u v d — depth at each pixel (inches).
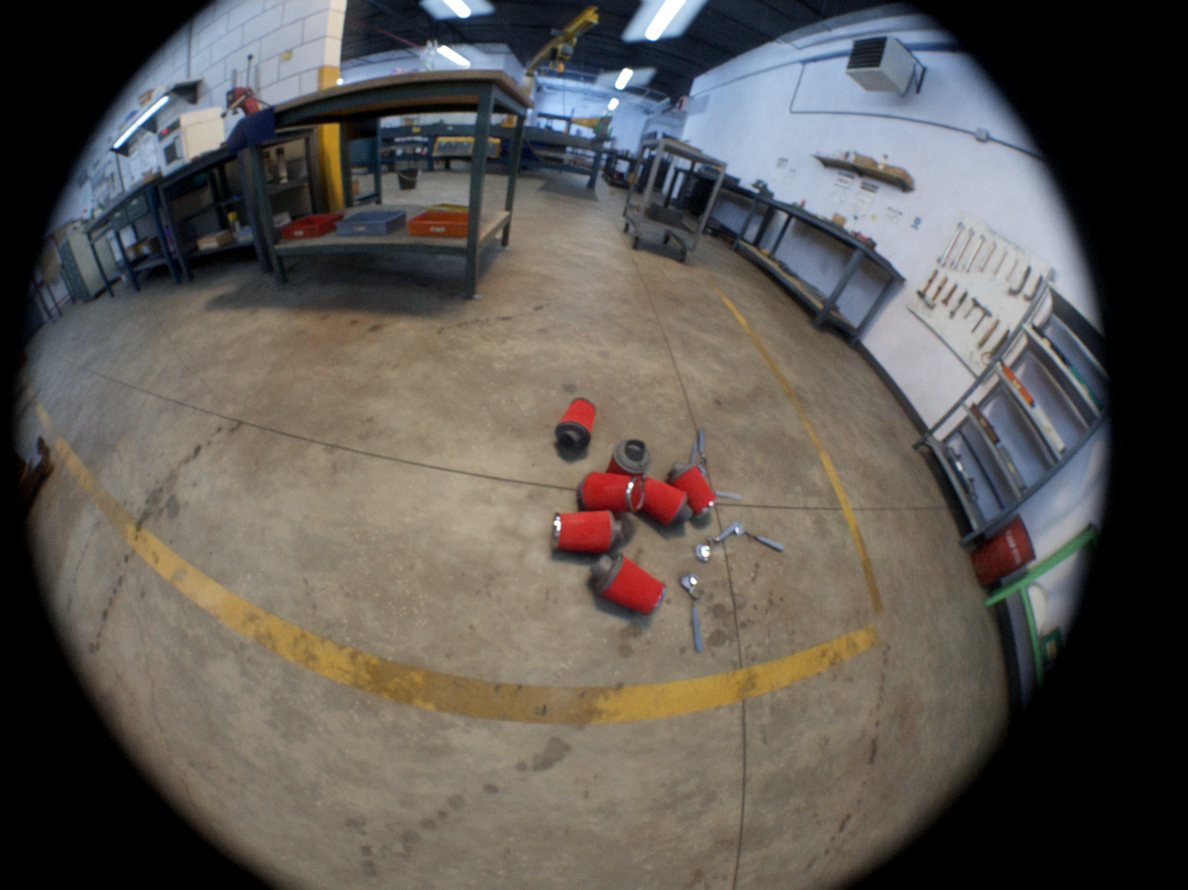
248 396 25.65
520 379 35.41
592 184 183.92
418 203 91.86
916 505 35.08
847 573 24.66
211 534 15.49
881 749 9.26
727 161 177.58
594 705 15.69
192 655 8.57
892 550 27.46
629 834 8.61
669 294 63.17
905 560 26.41
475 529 23.13
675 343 48.31
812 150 91.01
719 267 96.66
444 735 12.66
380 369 32.48
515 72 276.77
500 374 35.38
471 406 31.40
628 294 57.88
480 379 34.25
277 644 12.86
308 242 35.97
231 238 41.02
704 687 16.90
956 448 42.78
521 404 32.86
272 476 21.07
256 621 13.19
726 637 19.81
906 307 61.17
